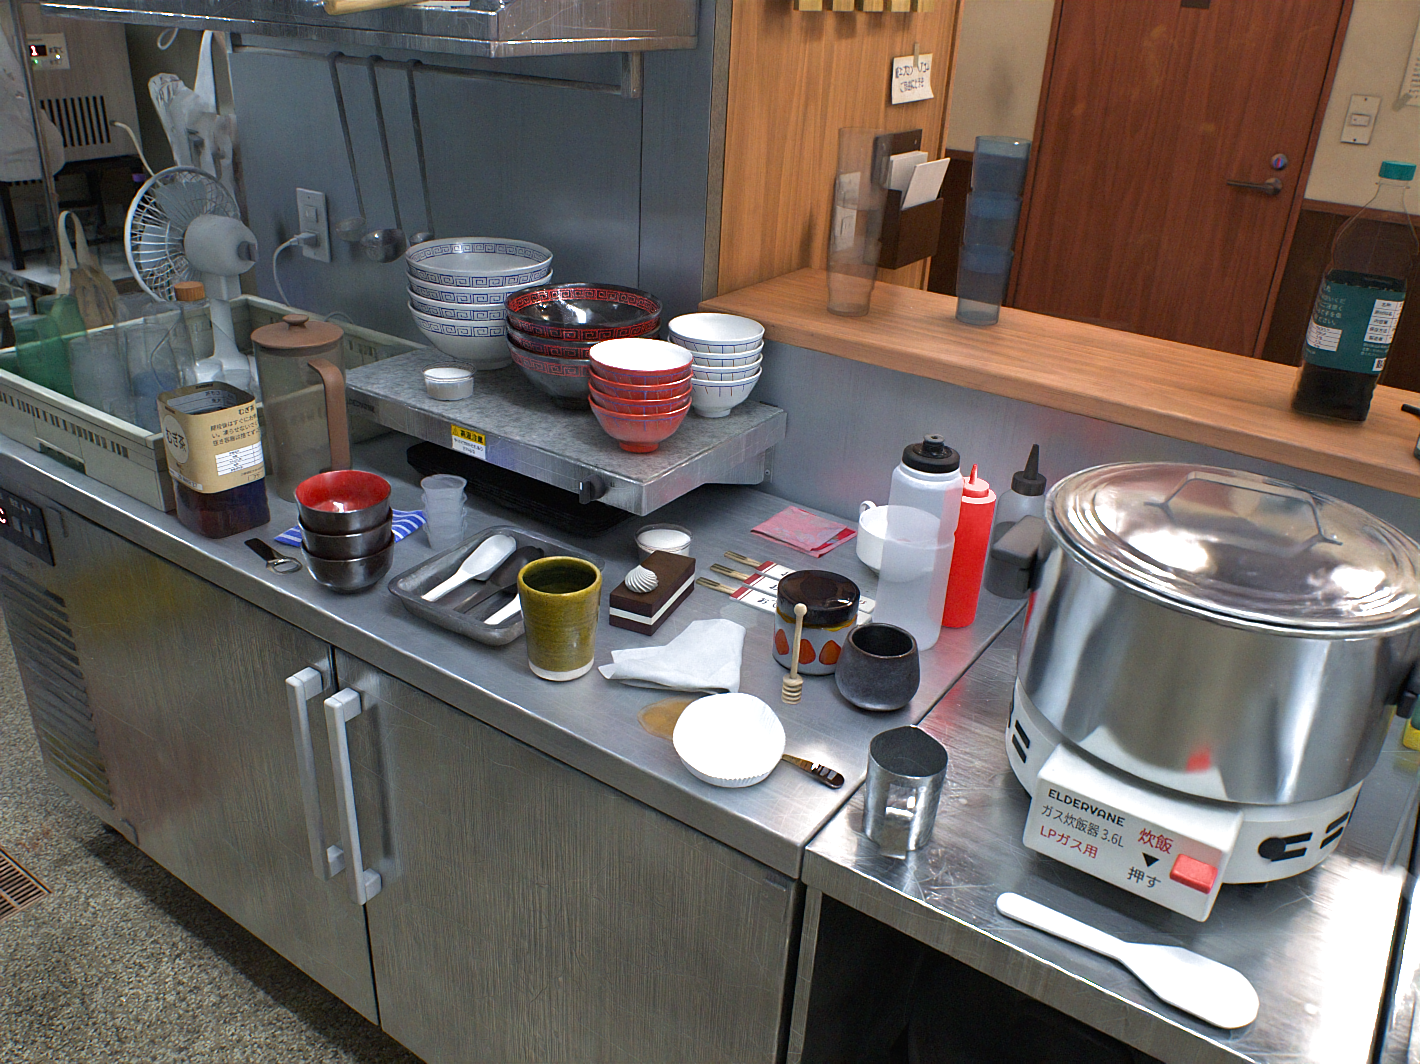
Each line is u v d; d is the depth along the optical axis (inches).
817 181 68.32
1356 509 38.33
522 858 47.73
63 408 60.00
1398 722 45.80
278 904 63.49
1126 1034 32.84
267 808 59.97
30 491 64.00
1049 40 132.37
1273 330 129.77
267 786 59.05
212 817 64.48
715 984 43.25
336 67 71.44
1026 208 140.89
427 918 54.23
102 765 72.16
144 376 75.02
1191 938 34.78
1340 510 37.67
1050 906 35.78
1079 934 34.28
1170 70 126.39
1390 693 33.10
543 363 55.73
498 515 59.11
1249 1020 31.74
